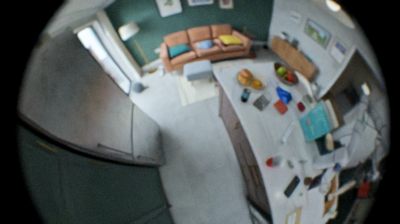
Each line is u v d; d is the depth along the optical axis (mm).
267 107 641
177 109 1804
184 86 1979
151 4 832
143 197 805
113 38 1025
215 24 1769
